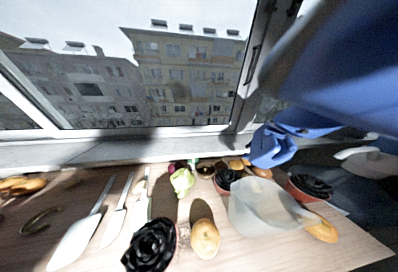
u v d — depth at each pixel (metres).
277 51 0.081
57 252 0.187
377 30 0.053
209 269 0.177
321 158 0.708
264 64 0.101
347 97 0.074
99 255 0.191
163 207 0.275
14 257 0.188
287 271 0.175
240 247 0.203
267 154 0.166
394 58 0.055
